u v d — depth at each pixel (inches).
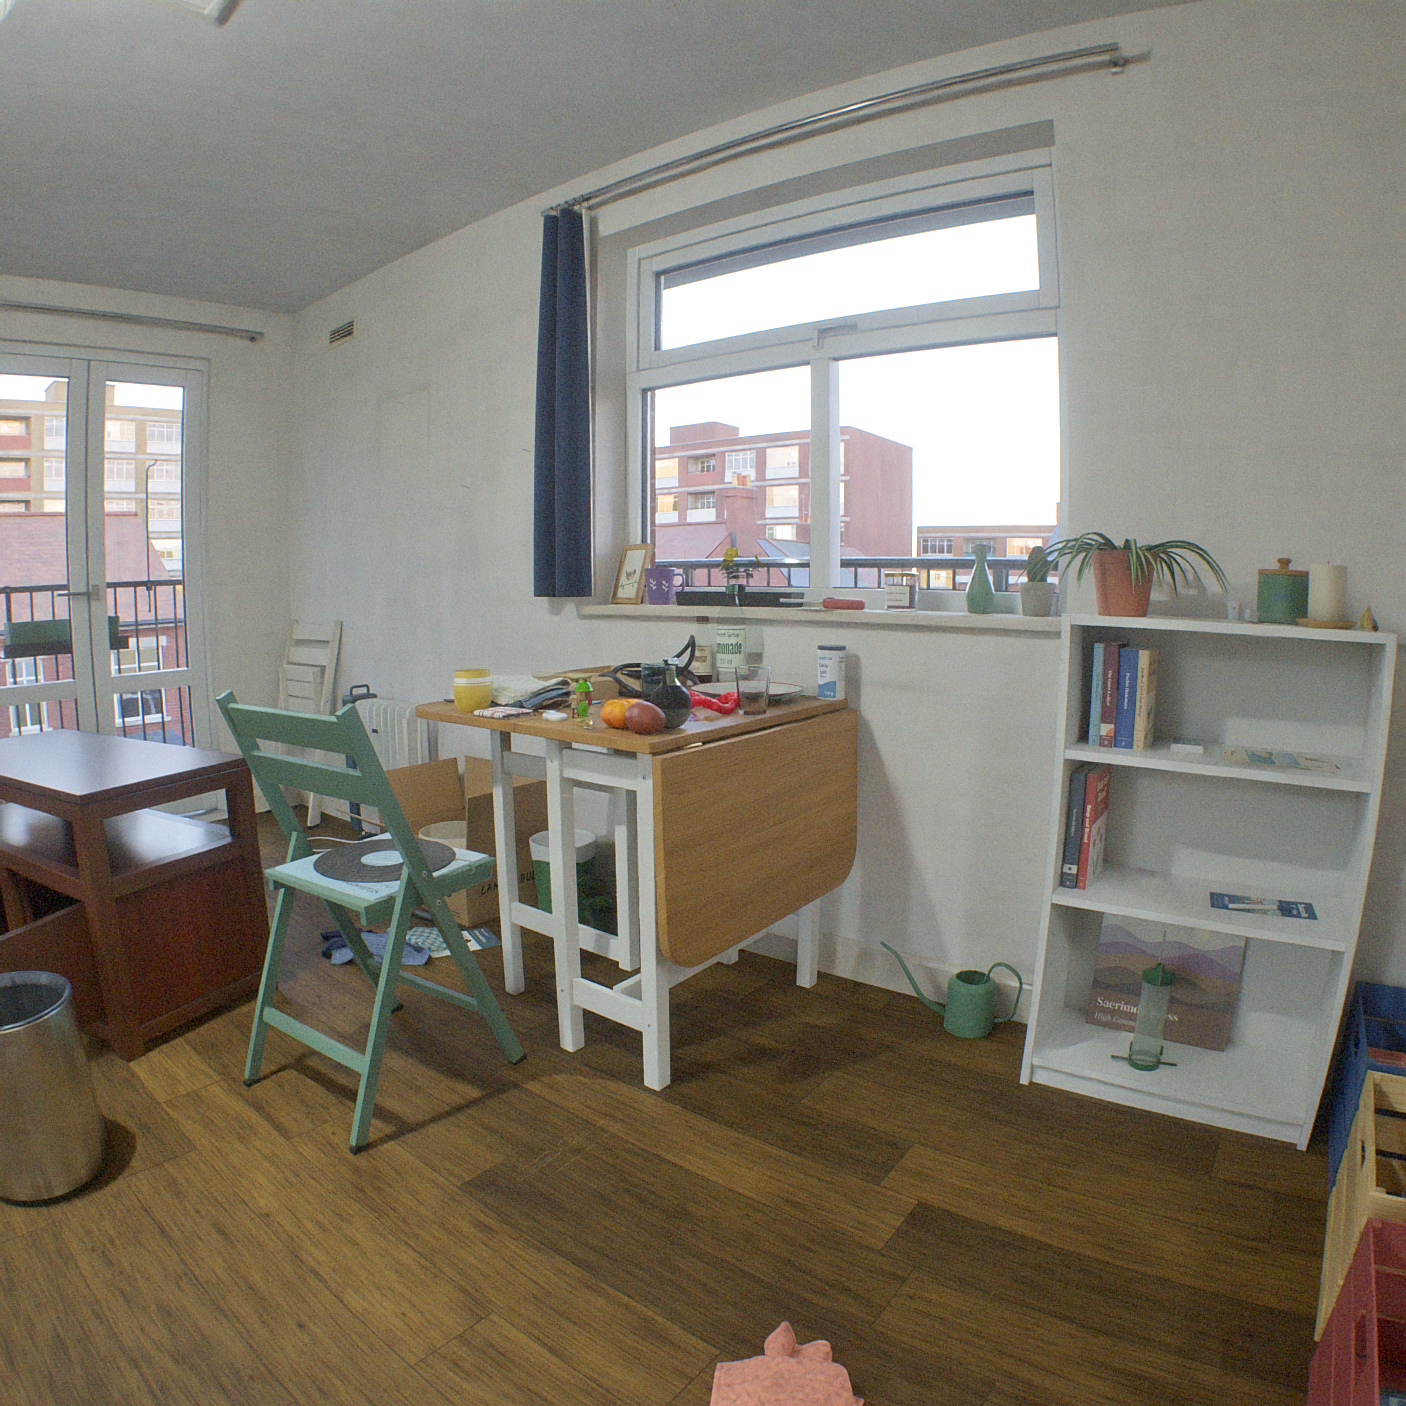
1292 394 57.37
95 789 62.44
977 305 77.08
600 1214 51.76
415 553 125.04
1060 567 75.71
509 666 114.59
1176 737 63.52
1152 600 66.52
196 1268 42.53
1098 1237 47.30
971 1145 58.49
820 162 78.68
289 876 63.20
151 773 68.96
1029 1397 35.73
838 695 82.21
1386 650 47.45
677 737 62.81
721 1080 68.68
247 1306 40.32
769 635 89.58
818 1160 57.69
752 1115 63.57
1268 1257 42.84
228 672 142.63
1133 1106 61.42
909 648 80.41
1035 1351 38.79
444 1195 52.67
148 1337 36.45
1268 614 56.73
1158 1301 41.06
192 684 138.65
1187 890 62.86
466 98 77.01
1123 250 63.36
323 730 55.92
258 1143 56.01
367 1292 42.97
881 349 83.35
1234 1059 61.89
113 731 127.56
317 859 66.79
